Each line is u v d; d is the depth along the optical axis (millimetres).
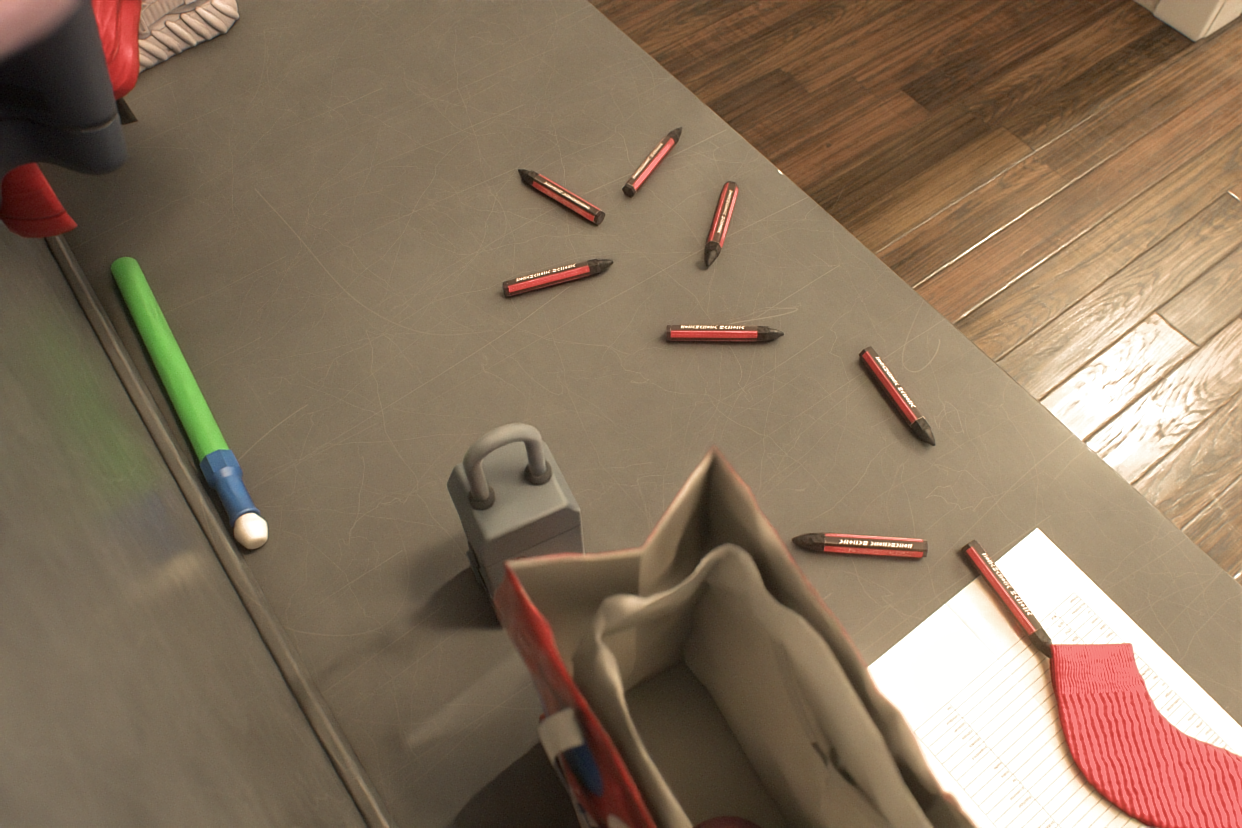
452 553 735
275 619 686
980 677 686
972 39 1736
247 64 1022
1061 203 1530
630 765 391
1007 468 773
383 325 845
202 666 436
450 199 921
